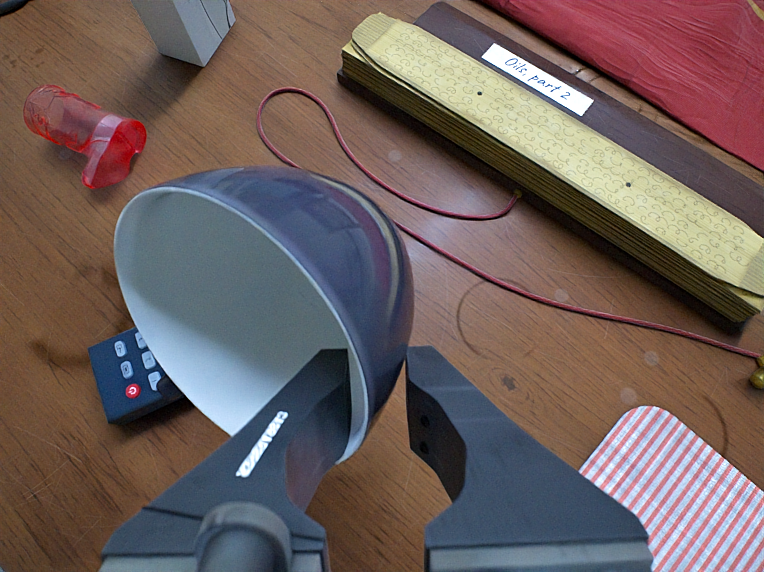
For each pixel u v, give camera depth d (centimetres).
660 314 32.5
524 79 37.5
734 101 37.6
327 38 40.5
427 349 16.0
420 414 14.3
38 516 29.0
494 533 9.2
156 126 38.0
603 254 33.9
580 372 31.3
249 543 8.1
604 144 32.3
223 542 8.0
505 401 30.8
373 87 36.9
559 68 38.3
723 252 29.7
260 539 8.2
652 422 30.0
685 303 32.6
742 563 27.4
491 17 41.0
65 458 30.1
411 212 35.2
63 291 33.6
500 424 12.3
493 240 34.4
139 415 29.9
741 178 34.8
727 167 35.2
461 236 34.5
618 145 32.3
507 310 32.7
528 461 11.0
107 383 29.1
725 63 38.6
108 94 39.1
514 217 34.9
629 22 40.3
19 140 37.8
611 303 32.8
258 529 8.2
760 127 36.9
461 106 33.5
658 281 32.6
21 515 29.0
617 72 38.1
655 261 31.7
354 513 28.9
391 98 36.5
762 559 27.4
